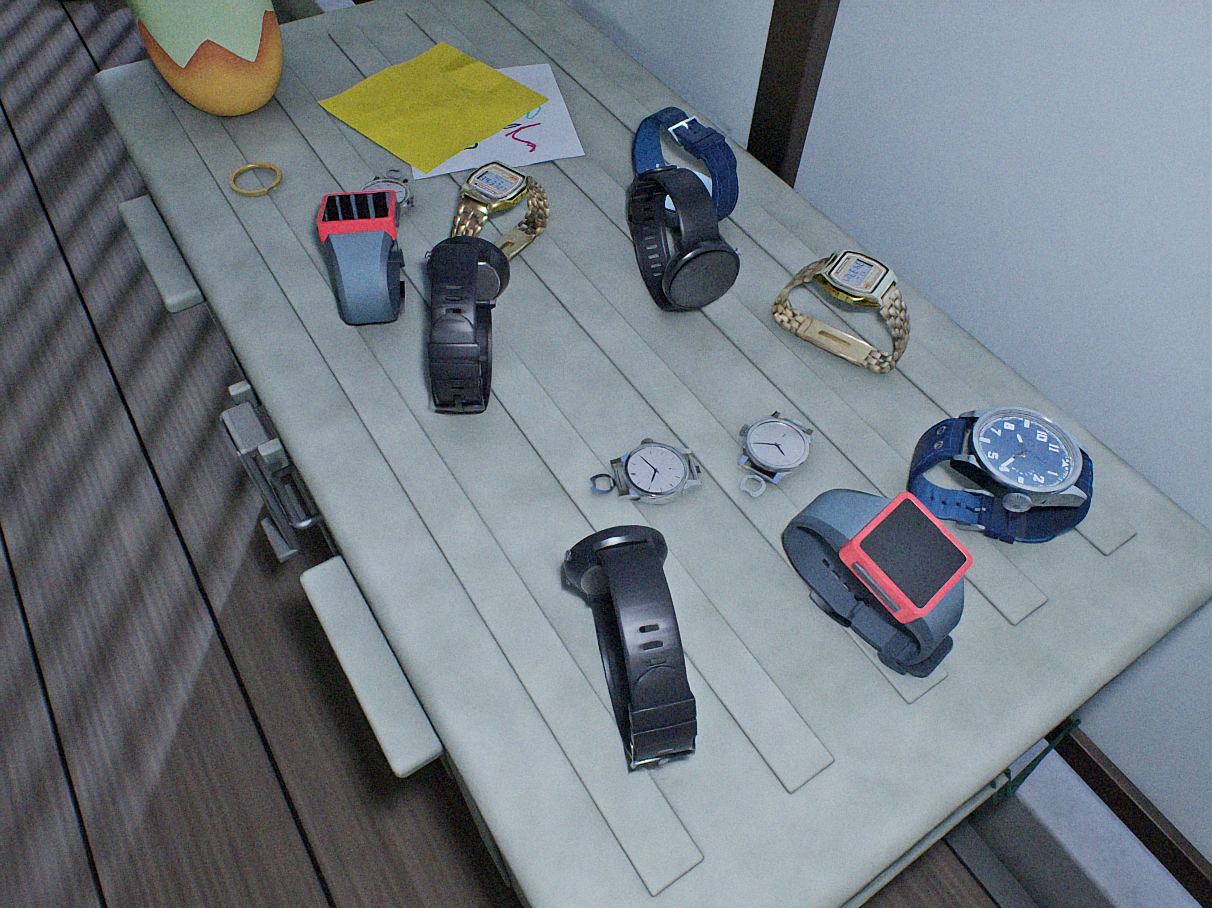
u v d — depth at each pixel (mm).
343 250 418
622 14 704
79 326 1059
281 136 560
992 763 333
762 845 311
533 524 389
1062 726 611
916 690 346
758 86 577
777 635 361
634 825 312
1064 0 397
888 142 524
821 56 533
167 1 490
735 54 608
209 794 737
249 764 753
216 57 520
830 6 506
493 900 695
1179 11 359
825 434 425
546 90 598
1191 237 395
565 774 324
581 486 400
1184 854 562
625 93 601
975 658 357
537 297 478
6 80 1375
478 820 487
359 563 376
